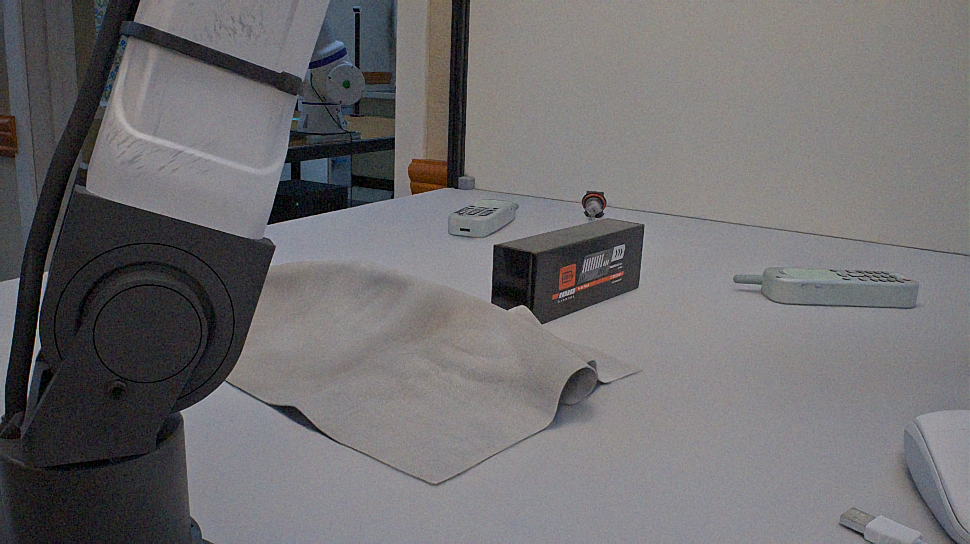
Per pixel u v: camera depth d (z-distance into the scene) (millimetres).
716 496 402
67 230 245
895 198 989
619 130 1149
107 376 253
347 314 586
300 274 618
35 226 281
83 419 253
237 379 516
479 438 451
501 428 464
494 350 510
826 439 468
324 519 369
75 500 268
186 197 257
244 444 435
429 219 1039
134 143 249
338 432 450
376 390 487
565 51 1166
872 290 727
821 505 396
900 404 520
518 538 361
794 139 1035
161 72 252
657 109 1116
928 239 980
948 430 399
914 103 959
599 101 1155
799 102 1023
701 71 1077
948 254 963
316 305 600
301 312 603
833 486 415
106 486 271
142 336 254
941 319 705
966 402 527
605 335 631
